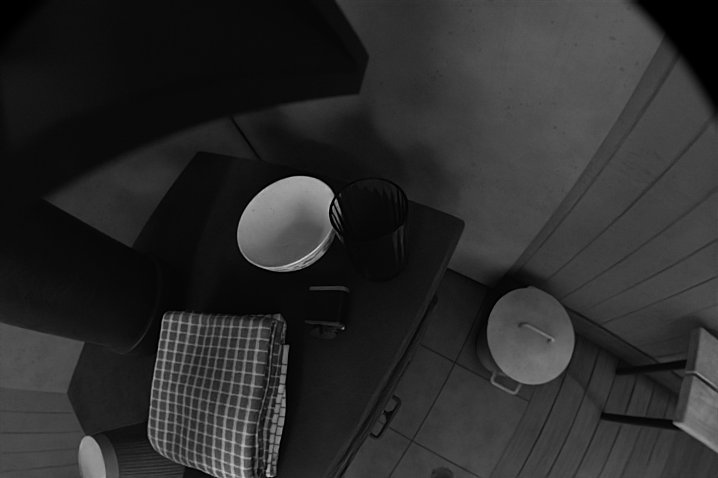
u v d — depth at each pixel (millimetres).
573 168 307
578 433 670
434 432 815
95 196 470
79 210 450
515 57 219
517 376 575
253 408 219
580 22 131
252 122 665
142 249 431
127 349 313
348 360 276
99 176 456
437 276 275
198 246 383
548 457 682
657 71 120
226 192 401
